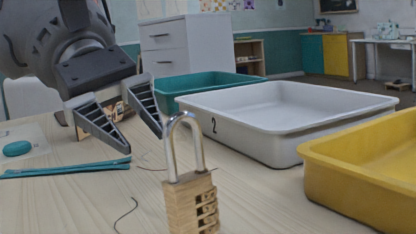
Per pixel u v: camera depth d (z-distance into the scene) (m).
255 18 6.491
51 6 0.338
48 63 0.334
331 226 0.248
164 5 5.724
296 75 7.085
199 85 0.967
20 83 2.294
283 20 6.763
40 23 0.329
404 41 4.469
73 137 0.586
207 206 0.231
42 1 0.346
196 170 0.234
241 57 6.203
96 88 0.312
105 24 0.363
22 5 0.350
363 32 5.923
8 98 2.382
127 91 0.315
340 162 0.251
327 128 0.382
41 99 2.351
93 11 0.352
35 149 0.528
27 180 0.395
